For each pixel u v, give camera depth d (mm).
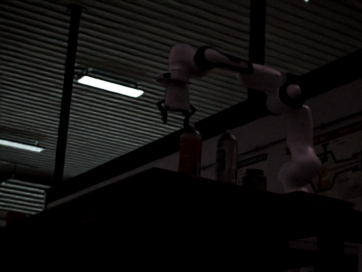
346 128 5546
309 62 12564
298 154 3131
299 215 2347
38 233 2777
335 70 5740
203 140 7199
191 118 15590
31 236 2832
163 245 2056
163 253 2051
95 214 2388
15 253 2843
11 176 19854
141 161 8145
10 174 20911
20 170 20422
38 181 21411
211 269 2558
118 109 15240
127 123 16087
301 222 2346
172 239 2075
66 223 2573
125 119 15818
